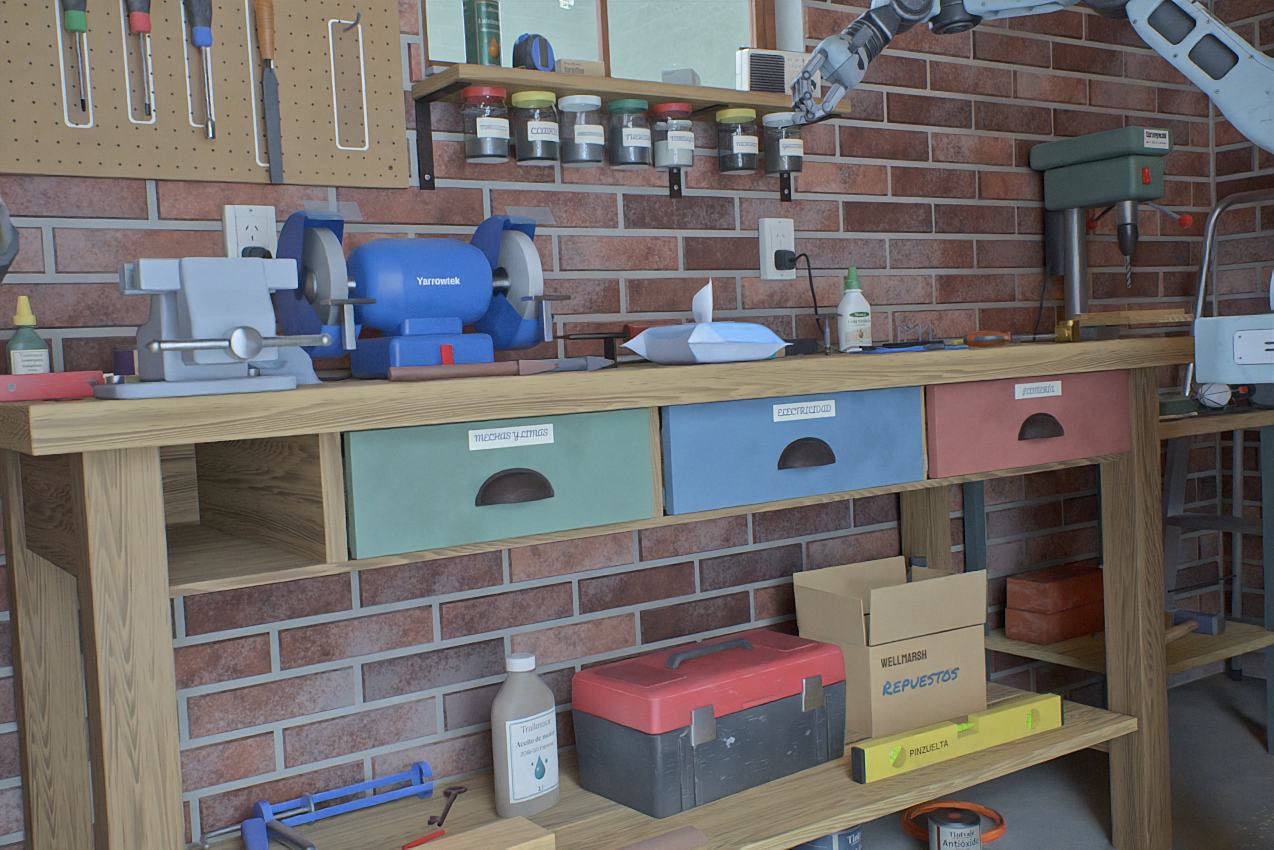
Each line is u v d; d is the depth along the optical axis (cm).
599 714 187.1
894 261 260.1
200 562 142.2
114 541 122.1
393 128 195.8
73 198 172.4
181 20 177.9
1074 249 276.1
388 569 198.9
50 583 162.5
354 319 161.4
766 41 250.6
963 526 273.2
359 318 166.6
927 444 189.2
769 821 176.6
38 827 162.4
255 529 156.3
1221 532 327.7
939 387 186.9
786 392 162.9
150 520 124.0
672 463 159.9
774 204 241.7
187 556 147.3
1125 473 214.6
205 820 183.9
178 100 177.9
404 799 192.7
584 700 189.9
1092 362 197.9
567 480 151.2
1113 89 299.0
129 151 174.4
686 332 162.3
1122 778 219.6
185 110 178.4
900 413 182.4
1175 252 314.1
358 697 197.3
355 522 136.4
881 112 257.0
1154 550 216.3
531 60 195.9
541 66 197.4
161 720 125.0
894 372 173.8
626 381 149.0
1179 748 272.3
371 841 176.6
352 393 130.0
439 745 204.4
